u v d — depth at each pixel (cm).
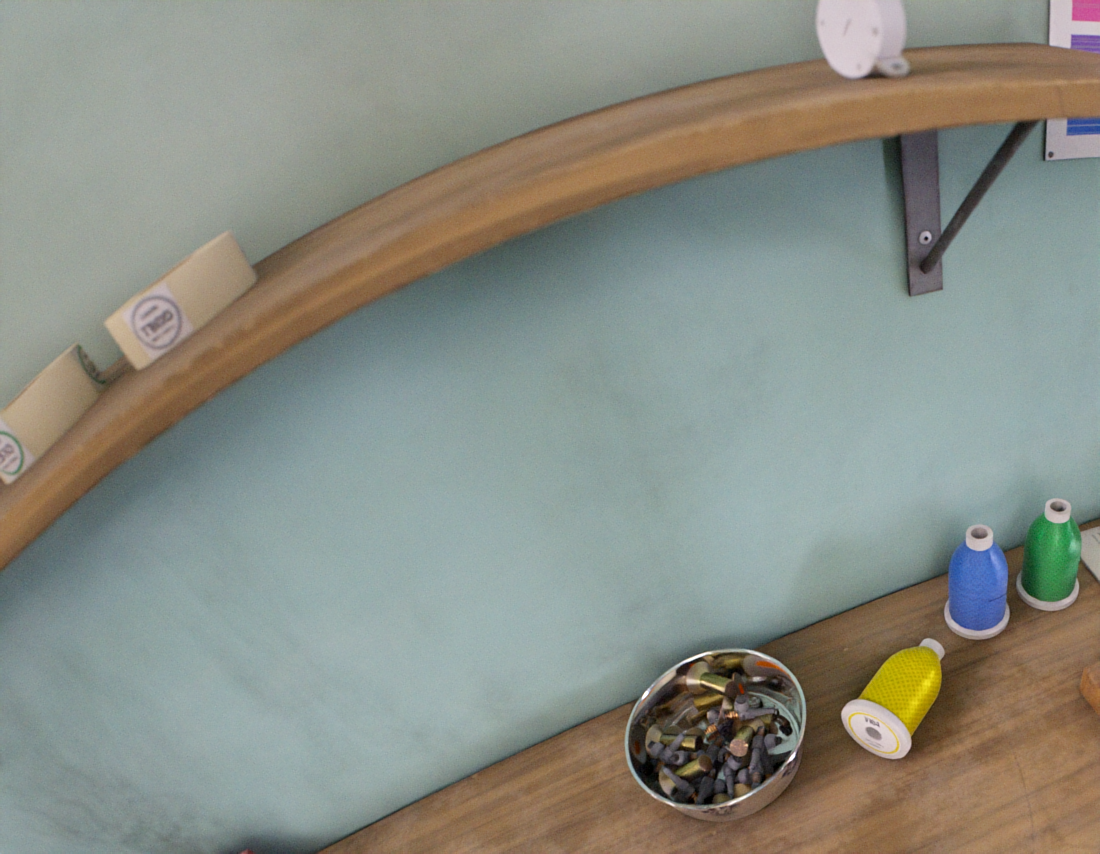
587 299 37.0
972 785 60.0
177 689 39.8
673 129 18.9
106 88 12.1
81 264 17.3
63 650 31.0
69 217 15.1
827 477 57.4
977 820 58.3
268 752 49.3
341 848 60.6
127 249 18.7
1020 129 27.6
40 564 26.1
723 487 53.6
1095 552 73.1
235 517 34.3
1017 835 57.3
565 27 23.3
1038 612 69.5
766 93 22.0
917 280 45.0
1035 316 52.1
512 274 33.4
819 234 40.0
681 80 28.4
